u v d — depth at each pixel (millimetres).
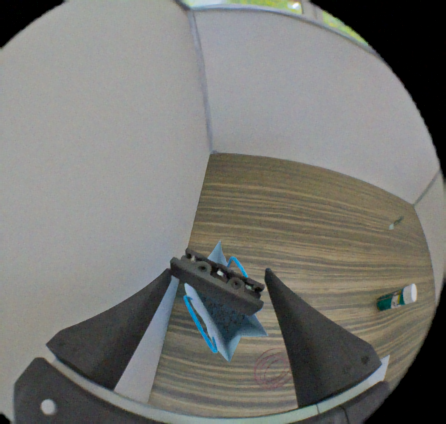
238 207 561
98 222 143
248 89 425
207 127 626
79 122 92
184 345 361
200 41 276
